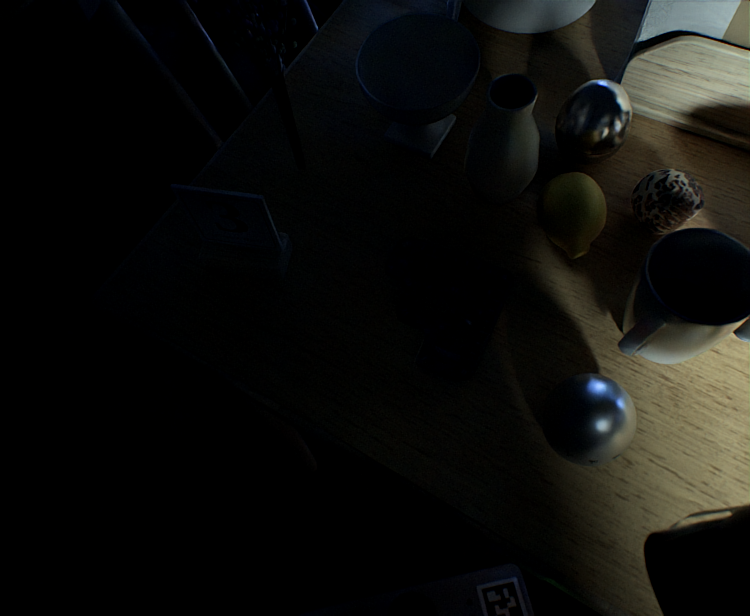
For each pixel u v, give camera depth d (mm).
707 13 530
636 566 448
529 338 525
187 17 779
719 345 511
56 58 1759
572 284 543
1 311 1433
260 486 1226
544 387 506
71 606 1162
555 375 510
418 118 535
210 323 552
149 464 1260
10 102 1702
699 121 591
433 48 585
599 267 548
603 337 520
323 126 636
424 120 540
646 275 434
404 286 553
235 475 1238
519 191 559
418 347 528
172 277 574
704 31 543
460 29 559
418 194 594
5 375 1366
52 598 1170
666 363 493
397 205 590
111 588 1169
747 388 495
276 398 518
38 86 1719
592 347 517
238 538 1189
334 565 1157
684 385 499
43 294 1444
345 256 571
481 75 649
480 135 520
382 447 495
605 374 507
